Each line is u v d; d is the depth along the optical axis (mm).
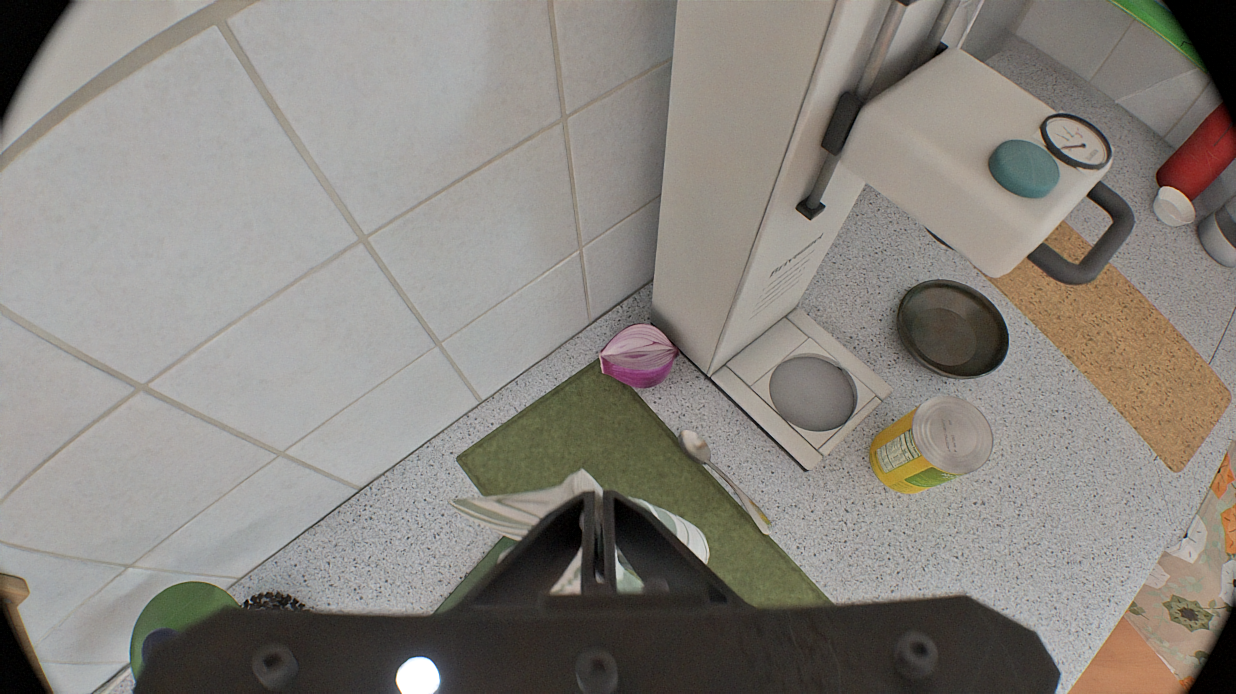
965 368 615
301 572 545
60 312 232
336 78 249
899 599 72
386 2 237
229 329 315
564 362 636
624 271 610
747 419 605
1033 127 267
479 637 68
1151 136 786
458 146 331
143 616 407
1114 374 615
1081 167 254
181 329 290
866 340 642
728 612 71
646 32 360
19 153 173
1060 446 586
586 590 79
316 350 379
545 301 543
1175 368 617
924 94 275
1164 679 710
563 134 384
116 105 191
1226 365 621
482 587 110
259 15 205
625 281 631
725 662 65
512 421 606
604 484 577
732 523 559
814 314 657
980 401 609
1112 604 515
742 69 289
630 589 155
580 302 594
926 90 276
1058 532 548
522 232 437
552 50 322
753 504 558
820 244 496
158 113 205
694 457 584
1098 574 528
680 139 374
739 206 372
